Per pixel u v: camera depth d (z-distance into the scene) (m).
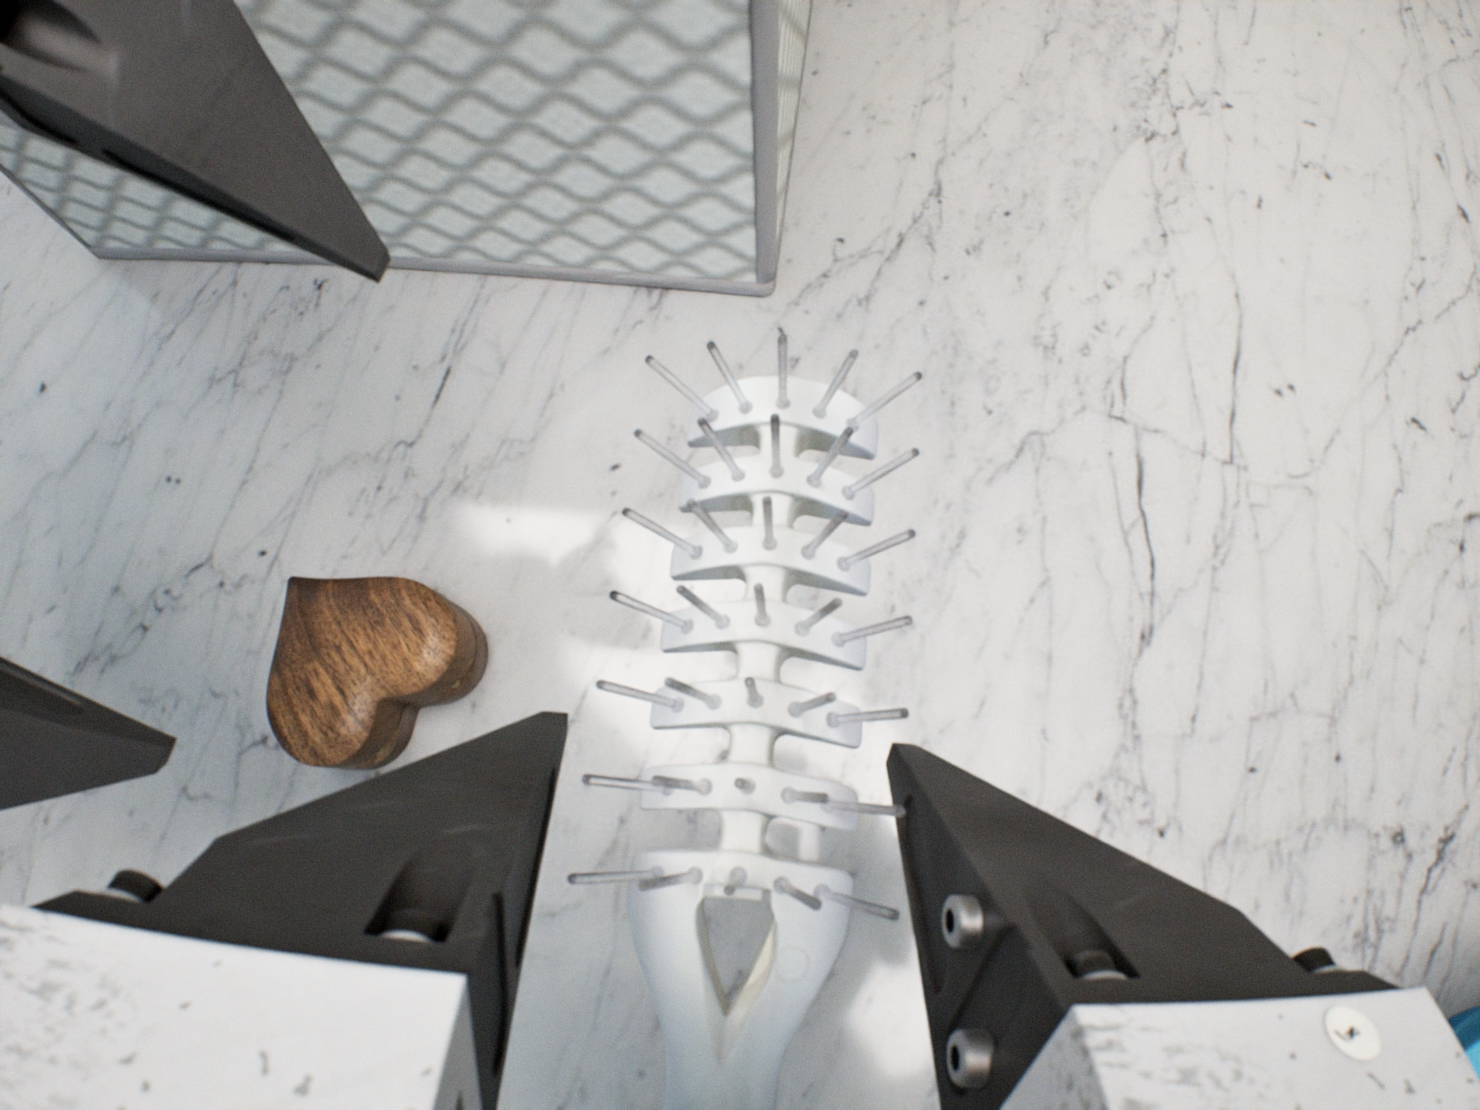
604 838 0.234
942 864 0.106
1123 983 0.076
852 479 0.152
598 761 0.240
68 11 0.081
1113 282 0.283
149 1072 0.053
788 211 0.296
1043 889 0.094
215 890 0.072
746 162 0.224
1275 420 0.265
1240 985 0.076
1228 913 0.090
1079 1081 0.067
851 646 0.144
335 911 0.073
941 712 0.241
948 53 0.317
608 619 0.253
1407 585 0.247
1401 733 0.234
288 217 0.102
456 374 0.280
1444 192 0.293
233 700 0.249
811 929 0.128
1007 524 0.258
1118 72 0.312
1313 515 0.255
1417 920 0.217
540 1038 0.218
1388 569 0.249
